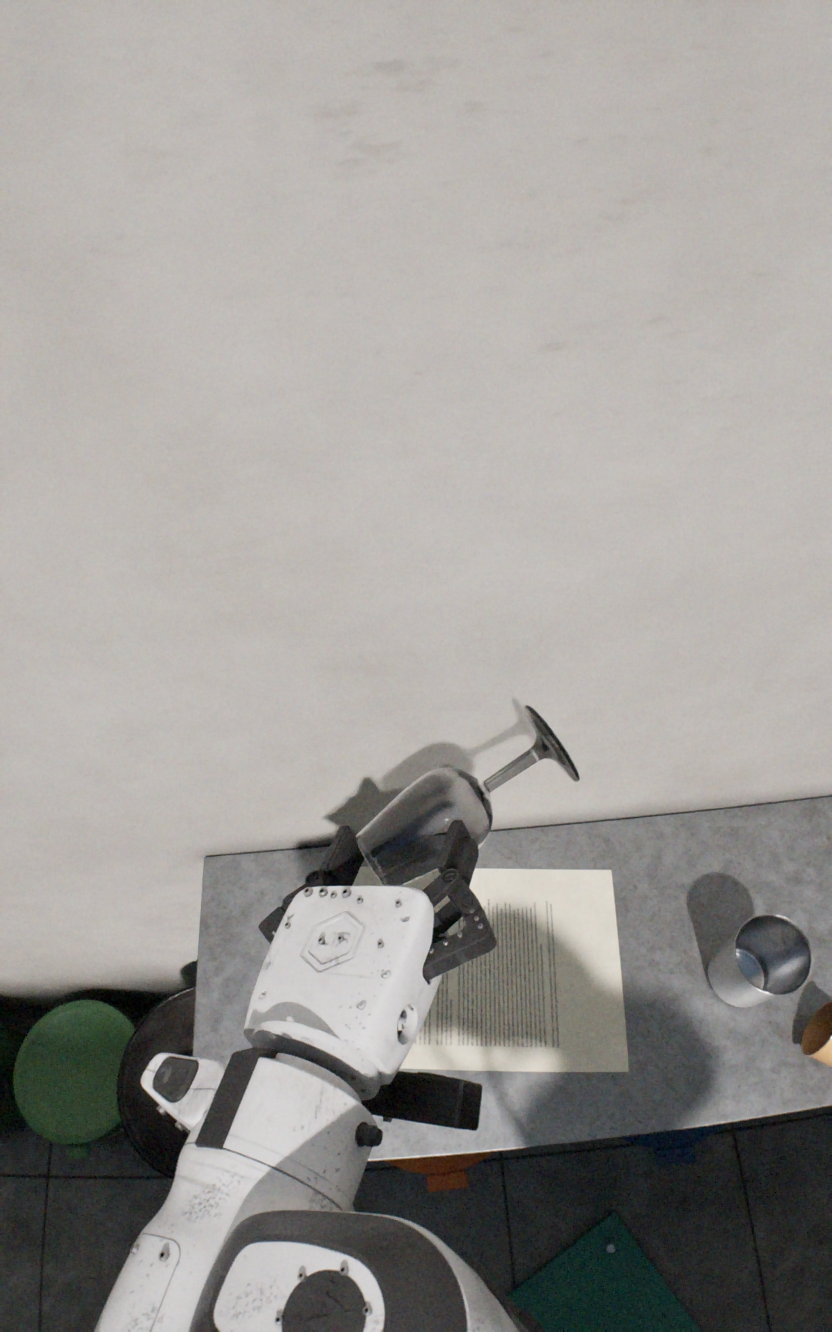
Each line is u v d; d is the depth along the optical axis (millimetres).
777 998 752
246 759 675
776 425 387
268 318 318
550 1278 1388
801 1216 1414
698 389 365
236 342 327
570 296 319
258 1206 303
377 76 241
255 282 304
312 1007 393
